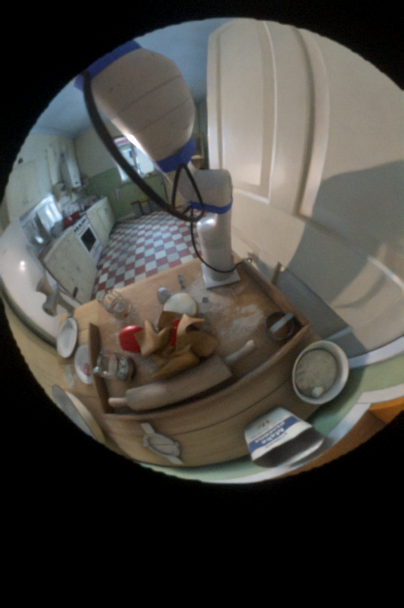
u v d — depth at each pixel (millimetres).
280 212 353
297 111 160
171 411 107
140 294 374
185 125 95
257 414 135
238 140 363
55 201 748
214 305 360
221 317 331
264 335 287
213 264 362
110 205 2409
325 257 272
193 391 149
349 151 133
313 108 133
